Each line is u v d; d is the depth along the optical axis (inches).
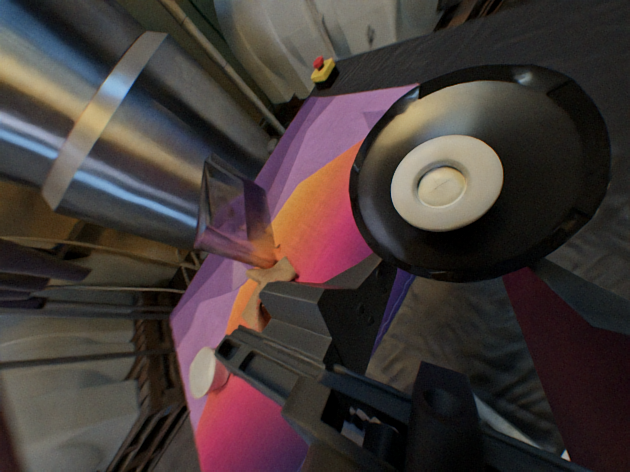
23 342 55.82
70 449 44.47
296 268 19.14
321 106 27.30
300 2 42.90
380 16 37.26
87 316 50.10
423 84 2.36
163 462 61.46
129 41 30.18
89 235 79.82
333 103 25.88
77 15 25.64
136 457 56.74
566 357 2.09
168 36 34.79
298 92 69.46
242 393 17.43
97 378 58.45
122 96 27.70
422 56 19.92
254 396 16.63
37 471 41.07
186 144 34.33
